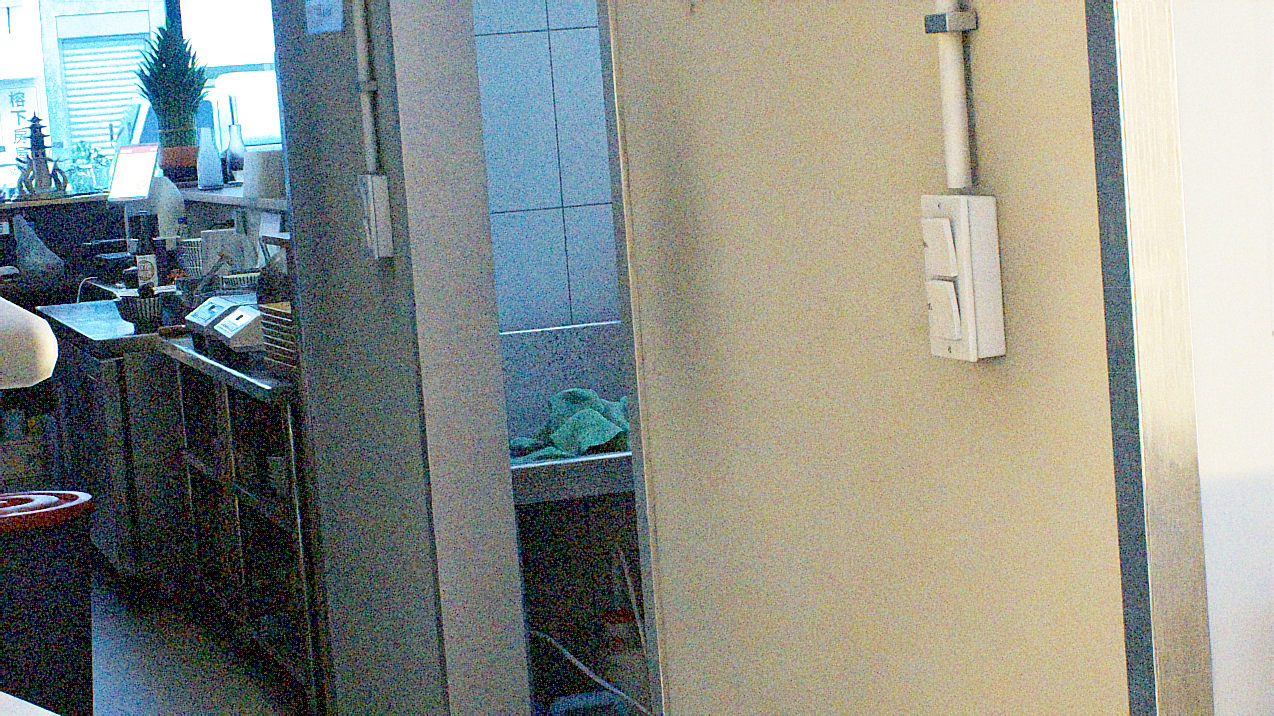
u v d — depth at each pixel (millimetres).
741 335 2645
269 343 6664
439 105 3921
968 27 2067
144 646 7707
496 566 3989
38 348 156
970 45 2086
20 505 6535
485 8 4809
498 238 4842
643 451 2960
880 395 2327
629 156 2926
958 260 2072
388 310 4142
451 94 3925
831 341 2422
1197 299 1893
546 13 4841
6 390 11762
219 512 7954
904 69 2209
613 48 2922
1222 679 1917
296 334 6351
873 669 2406
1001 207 2063
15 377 156
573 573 4921
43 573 6459
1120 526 1925
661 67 2794
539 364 4855
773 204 2526
